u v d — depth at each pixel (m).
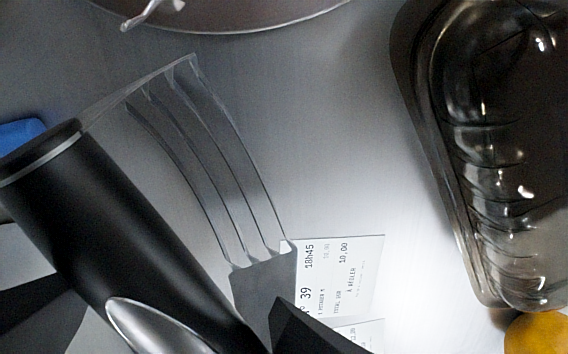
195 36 0.159
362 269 0.242
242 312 0.176
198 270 0.088
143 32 0.155
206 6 0.145
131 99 0.170
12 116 0.168
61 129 0.063
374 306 0.265
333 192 0.209
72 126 0.065
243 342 0.097
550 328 0.257
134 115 0.156
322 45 0.166
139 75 0.165
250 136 0.186
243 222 0.214
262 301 0.177
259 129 0.185
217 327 0.089
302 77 0.173
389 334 0.287
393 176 0.207
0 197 0.062
